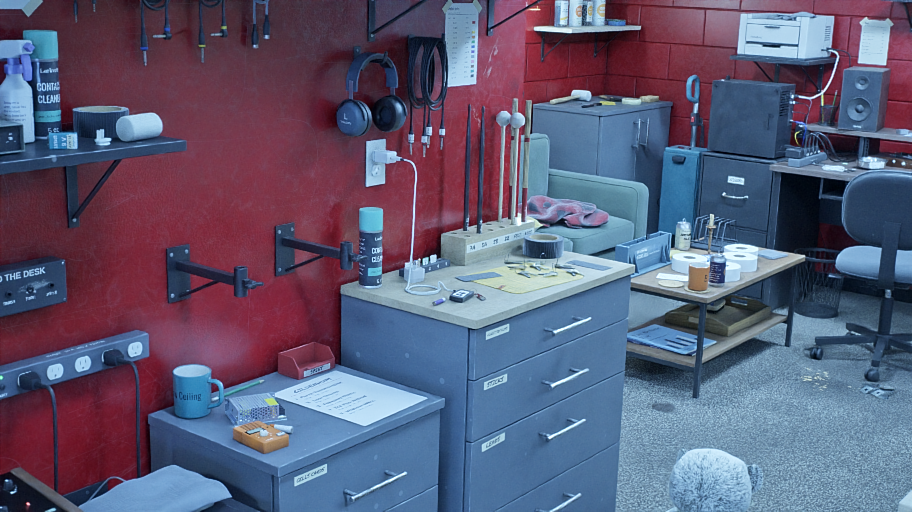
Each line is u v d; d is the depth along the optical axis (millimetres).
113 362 2351
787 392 4730
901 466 4050
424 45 2942
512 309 2775
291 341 2839
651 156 6622
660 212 6559
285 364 2766
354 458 2459
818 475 3958
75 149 2046
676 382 4807
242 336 2711
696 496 3206
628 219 5890
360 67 2764
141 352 2440
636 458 4052
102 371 2421
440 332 2746
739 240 5928
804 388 4781
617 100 6605
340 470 2431
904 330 5601
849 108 5694
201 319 2605
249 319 2719
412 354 2814
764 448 4169
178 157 2479
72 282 2328
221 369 2677
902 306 6005
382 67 2867
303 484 2349
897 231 4731
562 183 6101
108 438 2462
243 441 2376
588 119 6195
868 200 4756
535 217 5581
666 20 6665
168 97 2432
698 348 4587
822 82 6165
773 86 5719
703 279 4554
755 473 3290
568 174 6104
